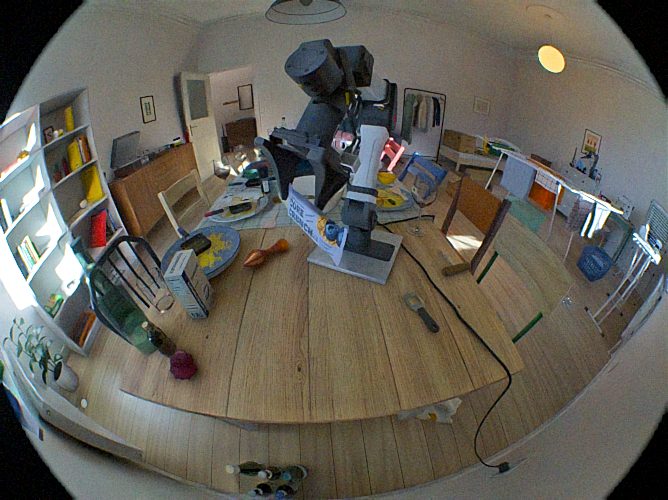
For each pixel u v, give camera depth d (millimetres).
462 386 327
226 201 892
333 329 441
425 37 2735
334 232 279
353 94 255
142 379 299
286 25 2493
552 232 2225
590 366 774
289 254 632
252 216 812
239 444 720
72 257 907
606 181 1678
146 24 921
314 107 260
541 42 1466
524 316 1253
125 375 292
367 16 2473
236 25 2292
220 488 511
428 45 2853
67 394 486
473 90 3434
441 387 332
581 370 787
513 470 302
